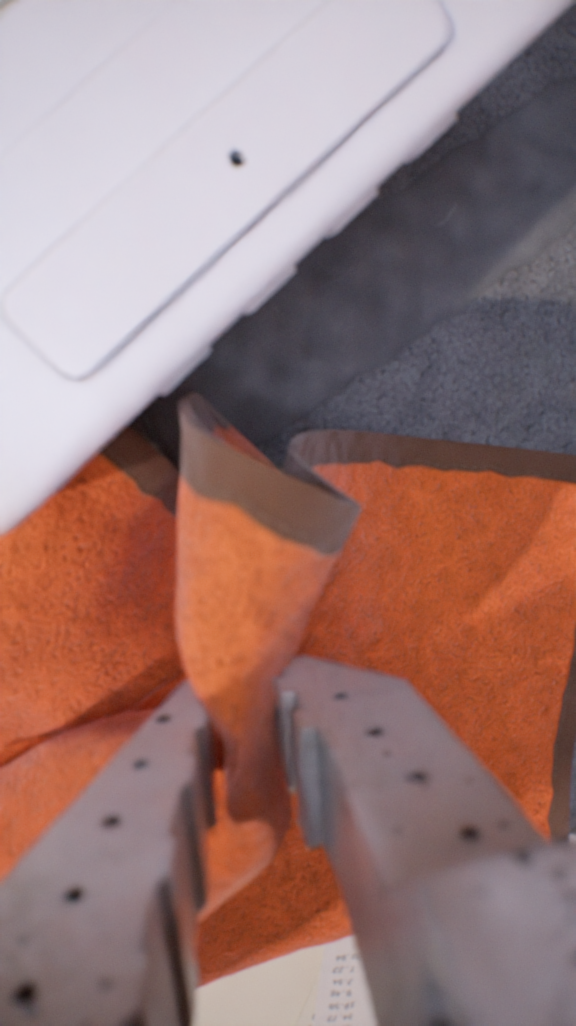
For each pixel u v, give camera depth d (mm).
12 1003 53
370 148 98
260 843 101
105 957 57
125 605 149
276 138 92
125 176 90
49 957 57
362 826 69
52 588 136
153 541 152
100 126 89
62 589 137
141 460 138
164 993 65
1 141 86
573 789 212
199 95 91
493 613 194
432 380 182
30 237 89
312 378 173
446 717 192
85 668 145
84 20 86
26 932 60
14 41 85
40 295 88
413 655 187
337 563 168
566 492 194
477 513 188
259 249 96
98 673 147
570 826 214
